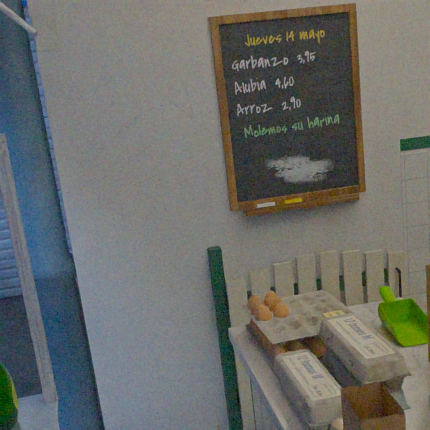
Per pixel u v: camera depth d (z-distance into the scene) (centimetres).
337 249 303.8
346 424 123.7
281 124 282.9
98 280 284.4
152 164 276.7
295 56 276.9
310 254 292.8
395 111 292.9
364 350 155.7
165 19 263.4
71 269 279.3
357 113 287.7
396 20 282.8
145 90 268.7
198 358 303.1
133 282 287.8
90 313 287.3
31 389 405.6
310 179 291.8
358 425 115.0
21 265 171.9
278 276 291.4
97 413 301.2
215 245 291.3
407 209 305.6
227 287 287.9
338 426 141.3
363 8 278.6
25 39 255.7
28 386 409.7
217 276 289.3
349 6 275.4
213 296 294.8
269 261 298.4
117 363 295.6
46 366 180.0
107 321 289.8
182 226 286.0
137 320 292.5
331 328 169.3
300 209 295.2
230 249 293.2
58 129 265.5
